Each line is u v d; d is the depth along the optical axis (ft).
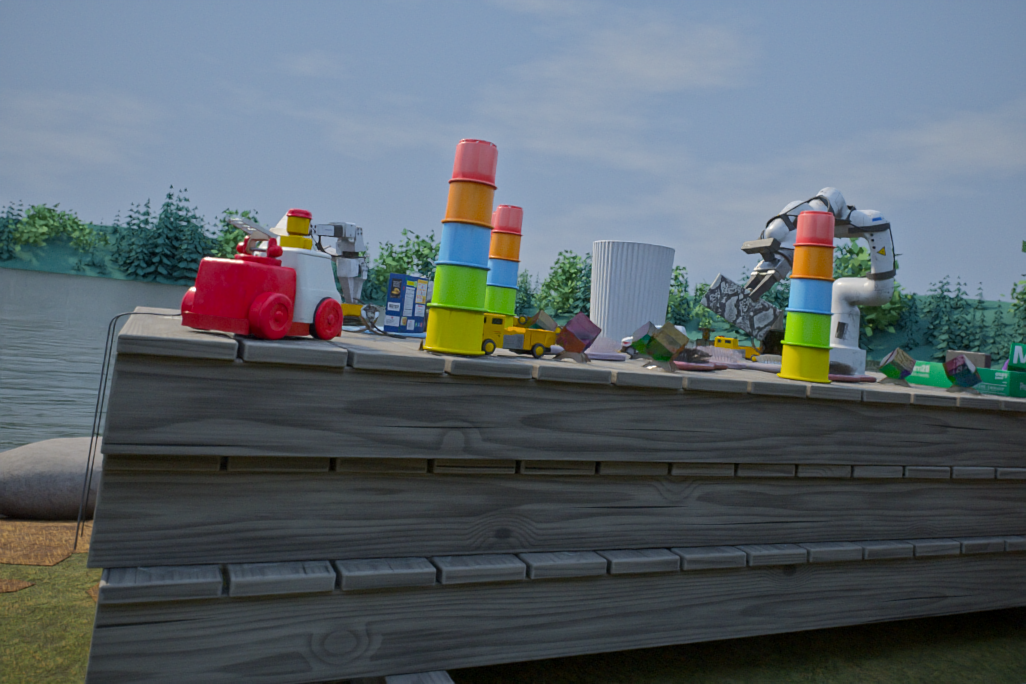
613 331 6.554
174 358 3.084
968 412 5.237
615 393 3.995
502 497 3.795
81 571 4.966
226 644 3.122
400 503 3.579
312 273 3.728
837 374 5.261
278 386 3.255
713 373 4.683
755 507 4.458
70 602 4.488
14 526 5.661
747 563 4.297
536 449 3.780
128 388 3.007
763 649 4.868
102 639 2.933
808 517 4.625
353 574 3.323
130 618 2.977
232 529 3.268
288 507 3.368
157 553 3.144
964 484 5.224
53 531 5.642
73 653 3.898
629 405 4.030
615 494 4.067
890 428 4.893
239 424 3.181
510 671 4.205
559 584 3.793
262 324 3.308
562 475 3.940
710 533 4.315
